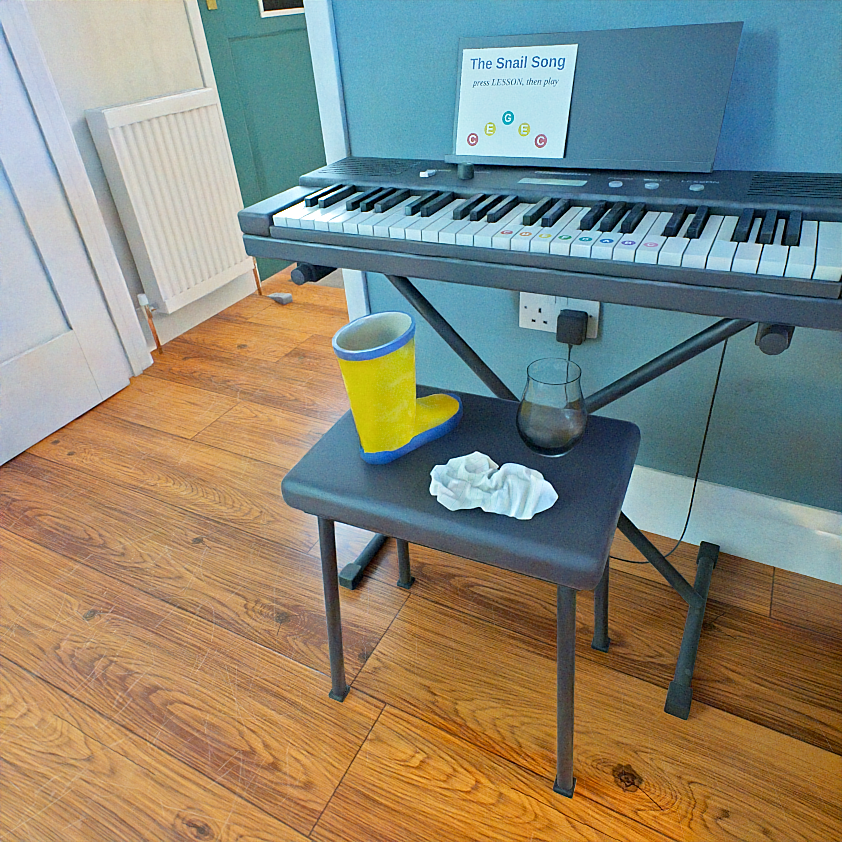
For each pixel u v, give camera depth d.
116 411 1.845
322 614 1.184
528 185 0.863
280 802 0.915
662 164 0.846
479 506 0.695
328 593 0.908
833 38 0.795
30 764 0.991
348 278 1.330
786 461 1.105
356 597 1.211
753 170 0.903
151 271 2.001
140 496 1.513
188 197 2.056
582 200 0.815
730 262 0.642
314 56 1.110
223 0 2.155
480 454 0.788
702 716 0.975
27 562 1.357
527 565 0.674
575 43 0.874
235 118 2.301
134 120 1.830
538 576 0.679
